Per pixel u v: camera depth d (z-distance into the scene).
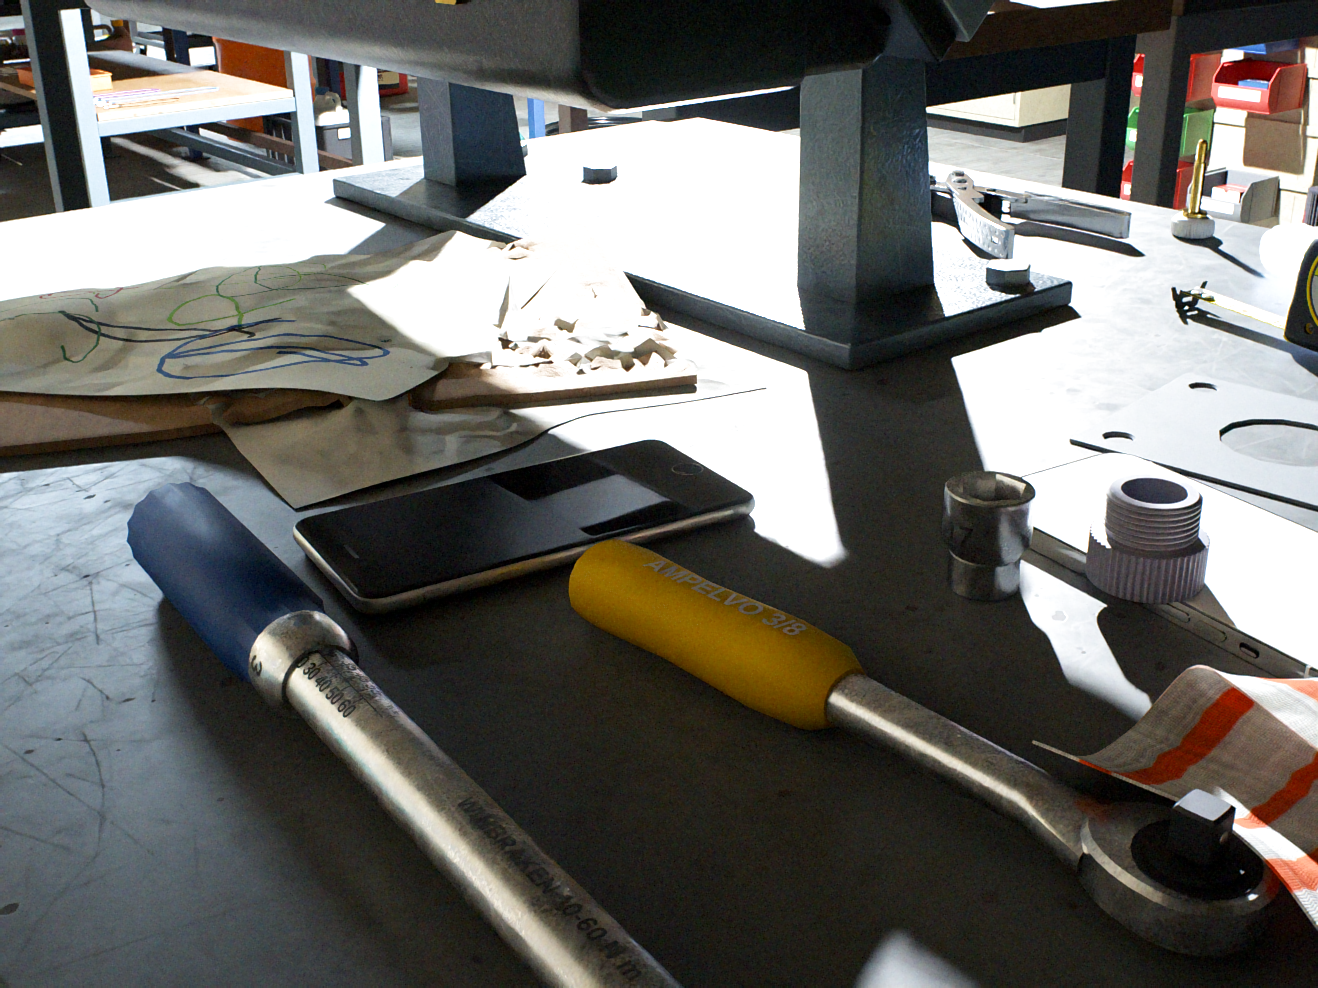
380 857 0.321
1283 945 0.291
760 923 0.300
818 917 0.301
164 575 0.410
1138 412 0.560
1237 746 0.353
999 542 0.415
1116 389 0.589
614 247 0.760
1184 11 1.662
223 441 0.551
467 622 0.419
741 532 0.471
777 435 0.548
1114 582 0.410
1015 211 0.843
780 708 0.357
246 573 0.384
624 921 0.301
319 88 5.175
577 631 0.413
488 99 0.899
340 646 0.361
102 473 0.524
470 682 0.389
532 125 4.778
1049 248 0.794
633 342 0.631
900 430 0.551
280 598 0.375
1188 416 0.556
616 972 0.254
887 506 0.488
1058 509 0.465
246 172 5.306
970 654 0.398
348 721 0.332
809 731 0.365
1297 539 0.443
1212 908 0.279
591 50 0.470
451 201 0.866
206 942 0.297
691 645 0.375
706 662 0.372
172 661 0.401
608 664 0.396
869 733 0.343
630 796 0.341
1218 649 0.398
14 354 0.632
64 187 2.677
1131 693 0.379
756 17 0.508
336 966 0.290
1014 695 0.379
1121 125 1.669
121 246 0.830
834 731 0.365
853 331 0.624
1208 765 0.346
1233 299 0.702
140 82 4.366
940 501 0.491
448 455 0.528
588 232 0.758
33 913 0.305
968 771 0.324
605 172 0.911
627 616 0.392
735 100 1.304
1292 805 0.331
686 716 0.372
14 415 0.568
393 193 0.889
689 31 0.492
